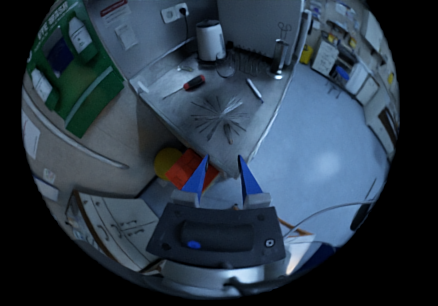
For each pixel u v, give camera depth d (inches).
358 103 43.70
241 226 2.01
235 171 12.07
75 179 11.53
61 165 8.00
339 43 40.36
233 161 12.78
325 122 45.37
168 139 38.67
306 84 62.73
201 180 4.80
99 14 7.81
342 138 36.74
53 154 6.17
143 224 21.04
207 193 38.47
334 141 37.91
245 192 3.88
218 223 2.42
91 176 16.53
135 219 20.65
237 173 11.51
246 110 16.52
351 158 27.78
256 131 14.49
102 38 10.91
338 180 25.66
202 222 2.32
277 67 18.28
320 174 31.99
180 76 23.18
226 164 12.70
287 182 35.19
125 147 24.79
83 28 5.97
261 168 41.14
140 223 20.51
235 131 14.79
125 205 23.20
